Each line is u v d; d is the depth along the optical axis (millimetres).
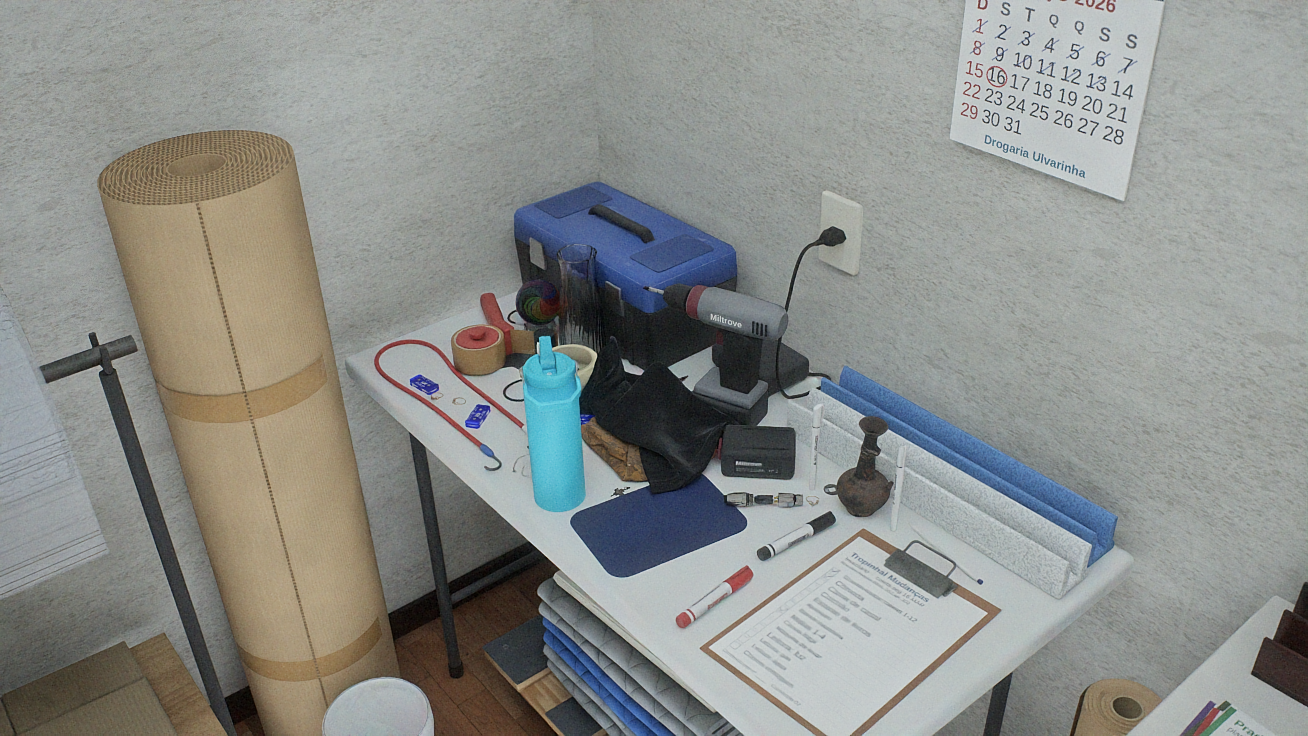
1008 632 1465
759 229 2005
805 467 1762
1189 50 1290
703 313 1765
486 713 2315
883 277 1809
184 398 1691
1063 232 1514
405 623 2485
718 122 1988
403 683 2048
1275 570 1439
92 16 1617
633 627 1514
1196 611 1560
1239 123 1275
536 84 2149
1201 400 1439
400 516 2372
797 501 1676
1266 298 1323
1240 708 1275
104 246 1763
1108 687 1566
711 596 1509
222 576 1909
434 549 2206
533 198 2255
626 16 2082
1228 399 1409
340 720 2033
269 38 1795
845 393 1818
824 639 1459
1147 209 1405
